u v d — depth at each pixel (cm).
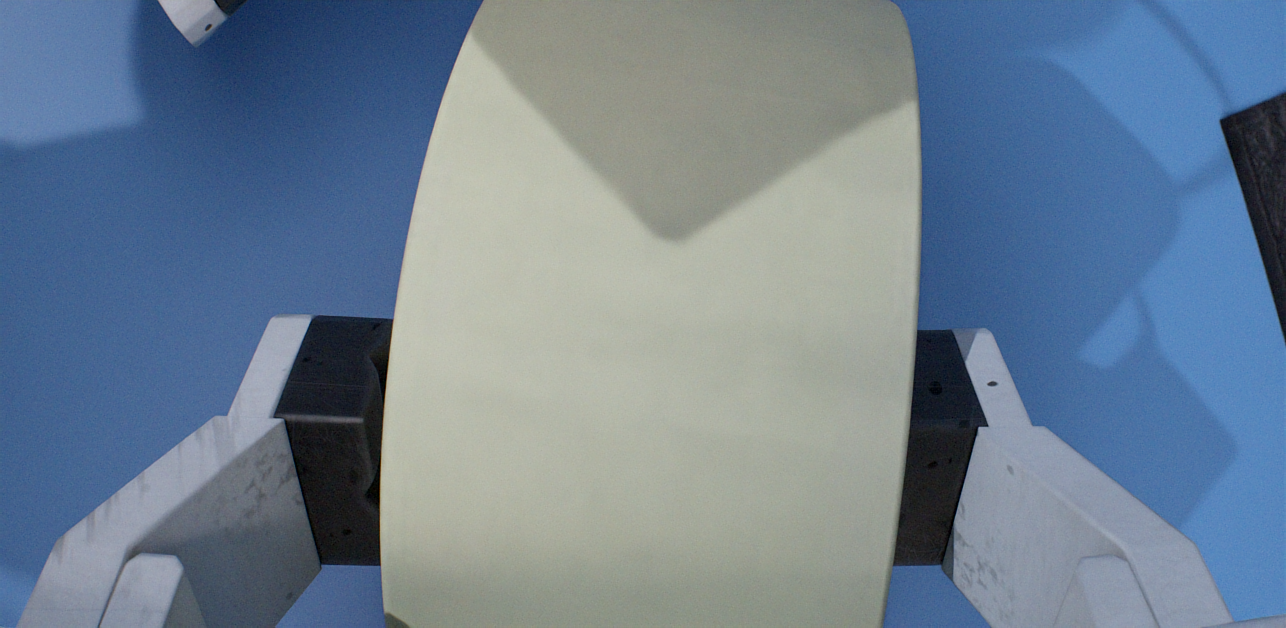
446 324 8.2
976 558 9.7
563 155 8.7
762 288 8.6
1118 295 32.6
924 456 9.4
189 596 6.4
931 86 31.7
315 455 8.3
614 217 8.6
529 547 8.3
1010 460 9.0
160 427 24.0
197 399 24.4
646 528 8.4
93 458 23.3
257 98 25.9
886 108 9.6
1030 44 32.9
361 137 26.6
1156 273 33.2
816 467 8.5
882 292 8.8
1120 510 8.4
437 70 27.5
